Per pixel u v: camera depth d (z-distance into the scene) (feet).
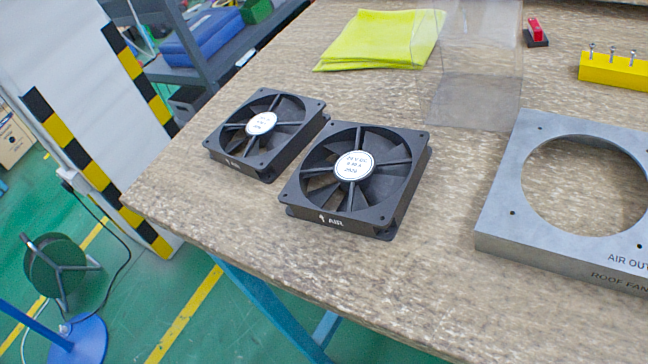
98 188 3.980
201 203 1.575
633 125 1.233
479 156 1.345
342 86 1.827
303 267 1.252
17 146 8.651
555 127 1.204
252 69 2.174
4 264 6.101
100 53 3.666
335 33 2.187
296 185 1.375
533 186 1.205
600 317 0.889
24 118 3.592
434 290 1.084
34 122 3.648
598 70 1.372
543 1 1.894
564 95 1.418
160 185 1.730
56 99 3.398
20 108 3.600
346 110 1.703
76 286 4.990
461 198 1.256
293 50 2.186
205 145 1.680
